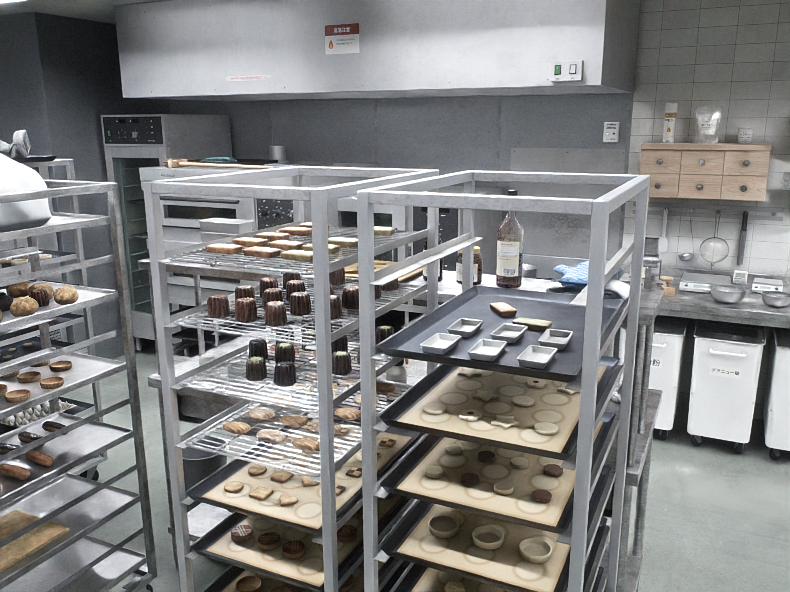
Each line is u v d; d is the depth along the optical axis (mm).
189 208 5016
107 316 5372
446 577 1699
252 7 3924
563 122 4404
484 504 1441
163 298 1633
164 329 1647
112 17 4820
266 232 1829
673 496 3416
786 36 3795
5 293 2195
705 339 3710
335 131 5119
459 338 1470
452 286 2126
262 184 4242
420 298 2085
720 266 4195
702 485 3517
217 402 2606
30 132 4835
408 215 4139
